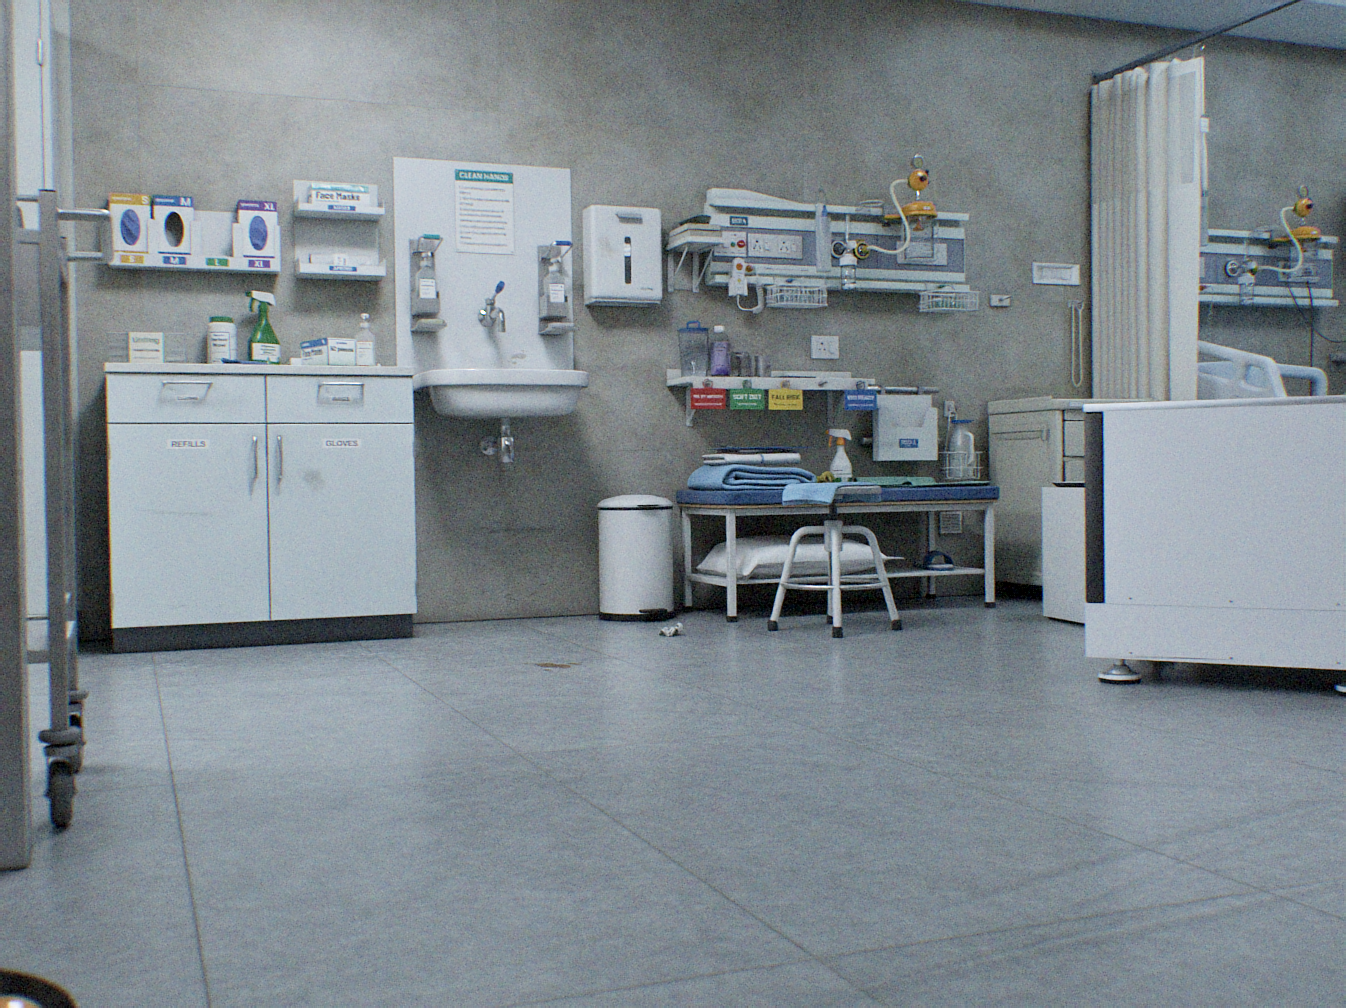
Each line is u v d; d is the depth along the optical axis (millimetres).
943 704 3086
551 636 4500
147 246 4534
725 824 2059
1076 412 5327
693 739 2721
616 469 5198
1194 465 3235
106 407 4567
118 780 2422
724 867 1834
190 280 4655
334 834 2033
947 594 5715
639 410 5227
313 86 4789
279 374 4322
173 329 4638
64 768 2088
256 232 4643
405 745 2701
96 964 1499
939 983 1409
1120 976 1421
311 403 4350
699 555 5321
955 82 5697
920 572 5151
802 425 5470
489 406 4613
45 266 2056
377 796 2272
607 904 1683
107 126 4557
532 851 1926
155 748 2707
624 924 1607
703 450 5322
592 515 5167
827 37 5487
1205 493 3225
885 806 2155
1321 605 3113
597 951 1518
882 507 5053
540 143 5078
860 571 5246
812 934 1563
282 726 2929
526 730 2843
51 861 1909
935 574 5157
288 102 4760
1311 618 3123
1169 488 3263
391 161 4887
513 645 4275
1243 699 3096
